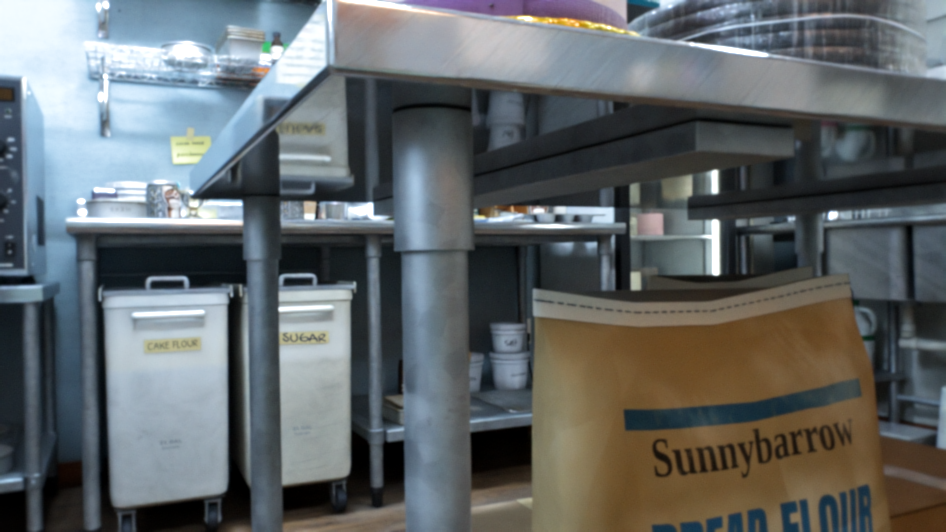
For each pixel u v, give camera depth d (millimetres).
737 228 3146
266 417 1007
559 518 606
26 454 2026
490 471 2774
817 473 659
